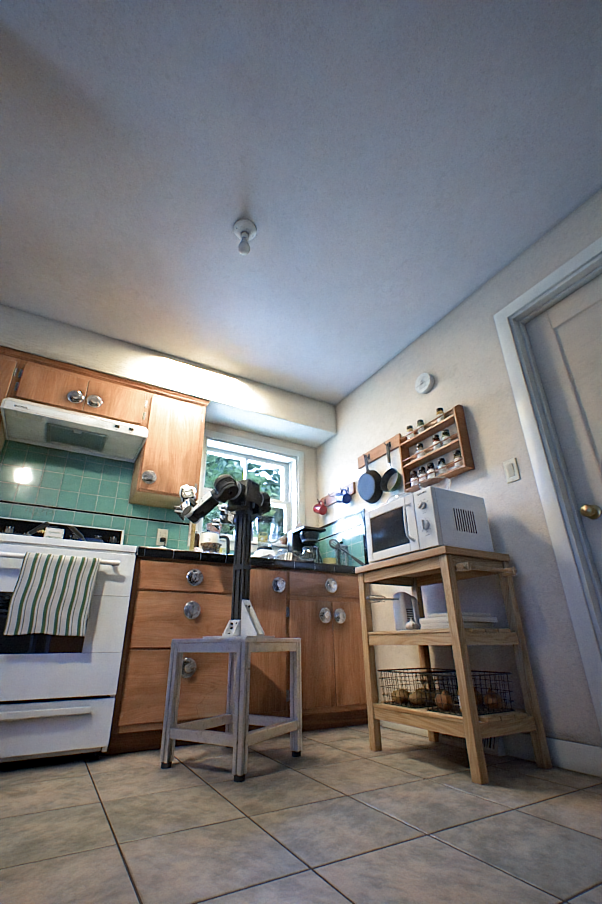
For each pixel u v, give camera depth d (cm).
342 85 155.1
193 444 284.7
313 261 226.3
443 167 182.1
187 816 118.1
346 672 247.7
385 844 100.6
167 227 207.2
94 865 92.1
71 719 173.5
